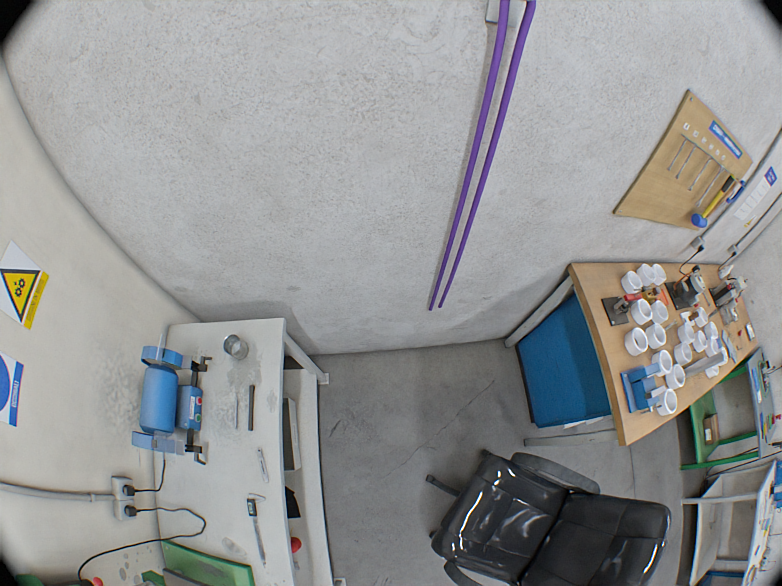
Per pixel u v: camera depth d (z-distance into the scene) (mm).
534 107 437
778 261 551
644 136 443
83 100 187
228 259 781
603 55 291
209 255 746
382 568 1069
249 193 578
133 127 318
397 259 894
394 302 1159
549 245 884
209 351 843
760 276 772
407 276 991
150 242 629
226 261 787
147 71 234
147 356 583
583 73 342
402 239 808
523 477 899
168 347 835
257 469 671
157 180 461
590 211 725
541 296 1256
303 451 1216
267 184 566
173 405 615
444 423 1512
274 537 567
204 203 568
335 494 1290
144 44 183
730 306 813
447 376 1651
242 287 933
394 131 494
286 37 287
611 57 288
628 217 742
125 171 398
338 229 740
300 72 353
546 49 315
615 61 293
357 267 911
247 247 748
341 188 615
